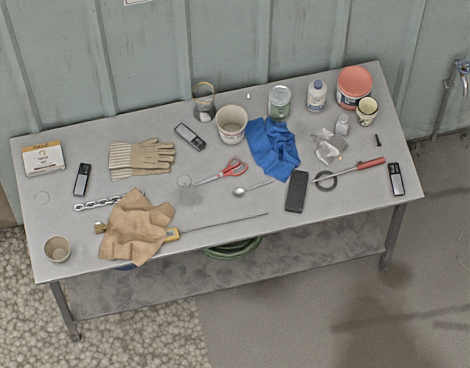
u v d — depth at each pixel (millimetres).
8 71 4359
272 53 4696
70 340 5273
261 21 4439
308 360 5234
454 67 5068
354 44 4781
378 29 4721
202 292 5102
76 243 4558
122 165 4669
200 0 4256
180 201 4631
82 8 4125
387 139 4741
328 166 4692
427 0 4612
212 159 4706
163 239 4530
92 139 4744
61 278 4504
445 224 5503
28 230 4580
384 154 4713
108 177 4674
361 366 5221
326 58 4828
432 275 5398
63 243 4524
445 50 4998
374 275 5399
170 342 5270
